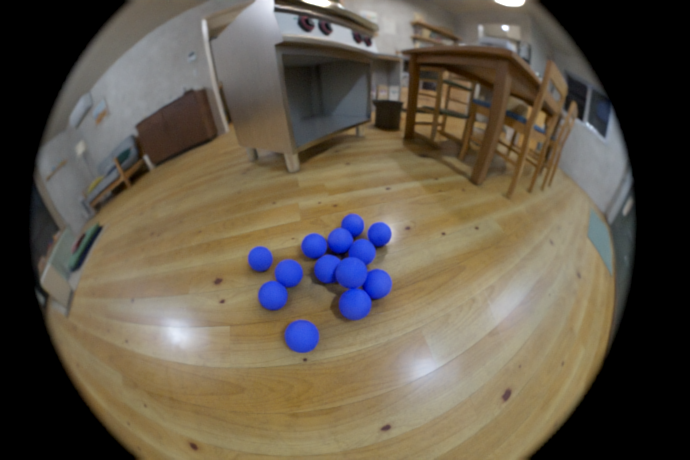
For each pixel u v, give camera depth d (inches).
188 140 67.73
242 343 12.48
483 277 14.84
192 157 59.77
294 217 24.18
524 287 12.37
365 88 39.65
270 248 20.46
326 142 46.28
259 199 28.22
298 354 12.01
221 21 49.94
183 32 31.05
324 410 8.51
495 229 19.47
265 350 12.17
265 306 13.51
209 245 21.38
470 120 28.40
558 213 19.88
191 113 59.06
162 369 8.62
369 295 14.18
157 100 52.42
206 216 26.37
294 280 15.30
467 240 18.80
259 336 13.08
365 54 27.75
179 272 18.04
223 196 30.46
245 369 10.75
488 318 11.57
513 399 4.50
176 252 20.66
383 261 18.12
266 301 13.33
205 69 54.61
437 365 9.96
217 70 25.06
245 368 10.82
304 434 6.87
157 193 38.95
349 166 34.17
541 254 14.55
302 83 44.79
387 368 10.65
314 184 30.06
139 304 13.63
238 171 38.17
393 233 20.81
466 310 12.82
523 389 4.61
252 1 33.57
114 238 25.05
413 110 40.52
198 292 16.09
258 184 32.05
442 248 18.46
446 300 14.02
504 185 28.08
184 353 10.73
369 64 33.84
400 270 17.12
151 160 64.10
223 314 14.43
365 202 25.46
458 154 39.33
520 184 28.68
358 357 11.61
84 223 45.45
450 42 57.52
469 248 17.90
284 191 29.23
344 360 11.53
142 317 12.39
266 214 25.17
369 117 45.34
